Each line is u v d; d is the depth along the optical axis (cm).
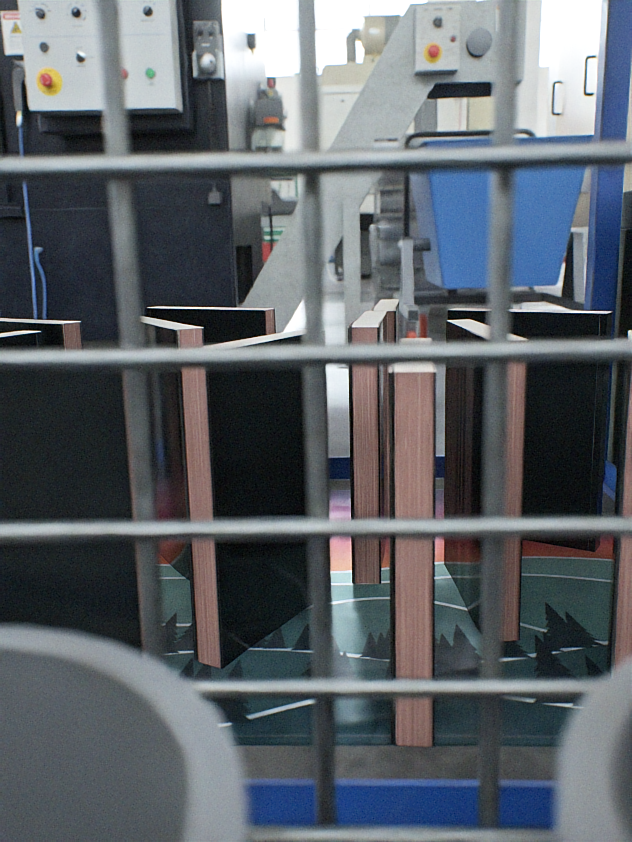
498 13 20.4
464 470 61.8
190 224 293.0
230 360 21.7
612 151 20.3
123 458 49.0
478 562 58.1
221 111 284.5
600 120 86.4
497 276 21.6
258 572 57.2
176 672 54.3
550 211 274.2
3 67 283.9
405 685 23.6
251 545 56.2
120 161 20.7
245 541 55.5
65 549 50.3
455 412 64.4
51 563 50.6
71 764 18.3
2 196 289.8
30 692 18.3
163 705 15.6
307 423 22.8
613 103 85.8
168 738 15.3
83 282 298.7
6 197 289.8
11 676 18.3
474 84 322.3
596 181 87.9
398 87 292.2
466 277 283.0
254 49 371.2
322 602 23.7
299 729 47.7
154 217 292.9
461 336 61.5
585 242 1555.4
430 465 42.4
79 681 17.6
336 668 54.3
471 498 59.4
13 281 299.5
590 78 341.2
